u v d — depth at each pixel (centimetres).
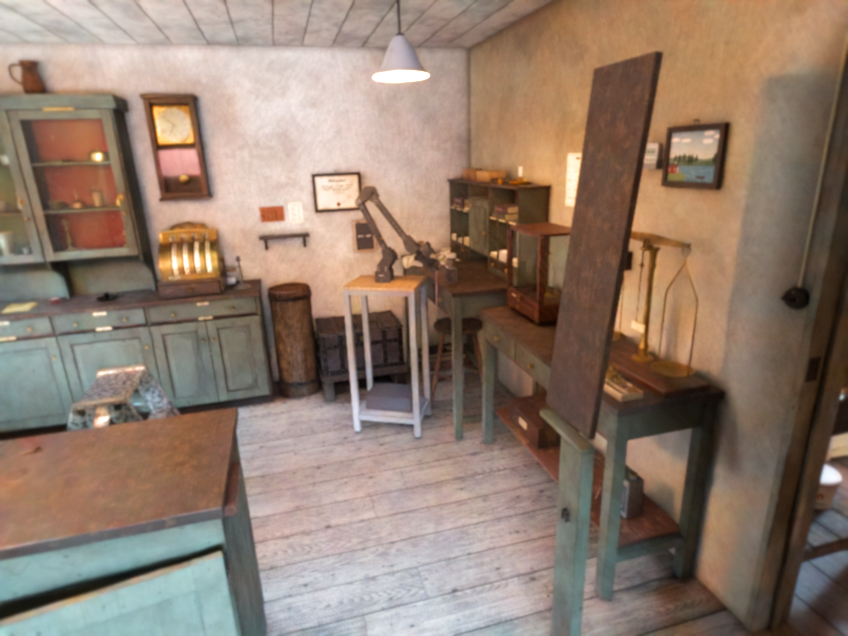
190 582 123.1
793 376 161.6
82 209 322.5
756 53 161.3
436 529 246.9
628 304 236.7
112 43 325.0
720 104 176.3
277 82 356.4
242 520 167.2
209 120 352.2
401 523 251.8
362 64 367.2
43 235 320.9
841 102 139.0
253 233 380.6
